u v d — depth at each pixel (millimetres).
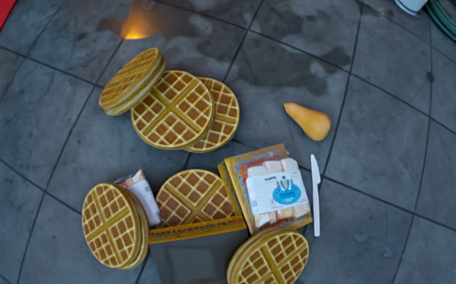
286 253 536
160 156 662
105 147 658
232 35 757
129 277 585
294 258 555
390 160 696
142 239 518
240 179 578
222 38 752
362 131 711
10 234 577
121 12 760
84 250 591
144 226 521
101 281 575
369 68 764
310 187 665
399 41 807
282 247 523
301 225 590
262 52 749
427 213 664
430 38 832
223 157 671
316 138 651
